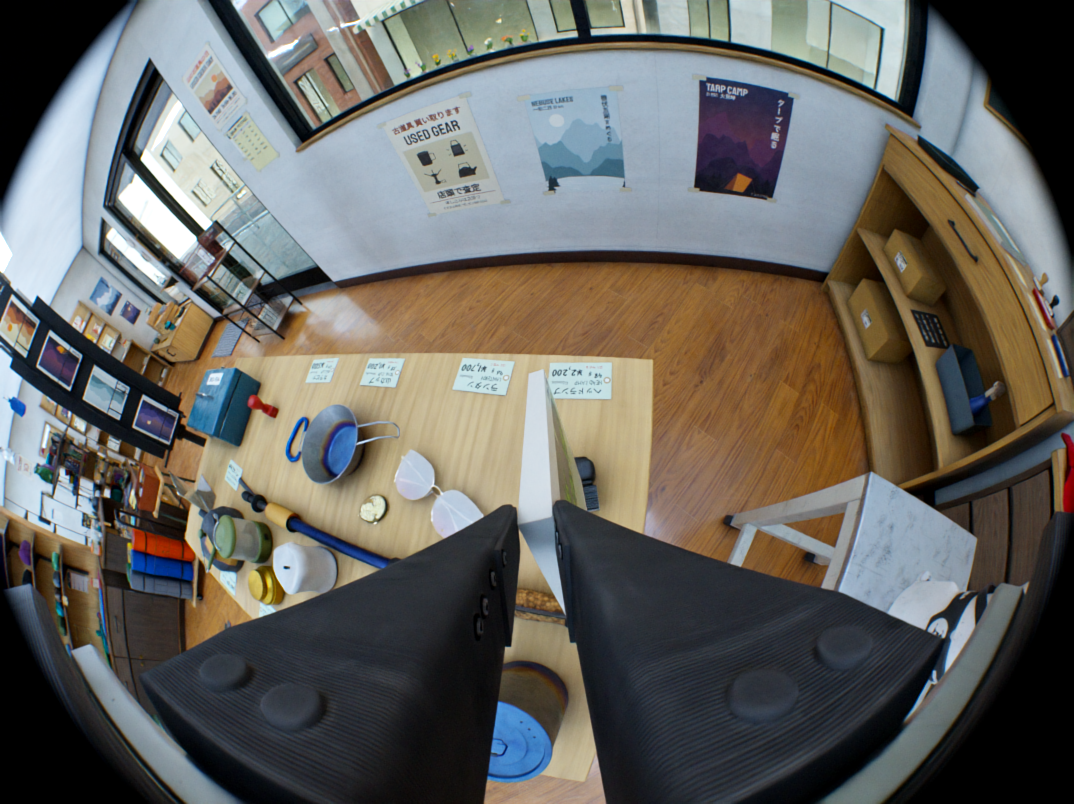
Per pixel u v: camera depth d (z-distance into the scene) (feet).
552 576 0.332
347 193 3.903
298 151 3.063
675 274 4.289
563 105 2.557
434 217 4.339
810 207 2.680
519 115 2.744
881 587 0.672
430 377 1.537
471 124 2.891
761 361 3.459
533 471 0.380
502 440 1.315
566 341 4.239
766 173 2.572
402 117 2.782
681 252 4.153
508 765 0.506
